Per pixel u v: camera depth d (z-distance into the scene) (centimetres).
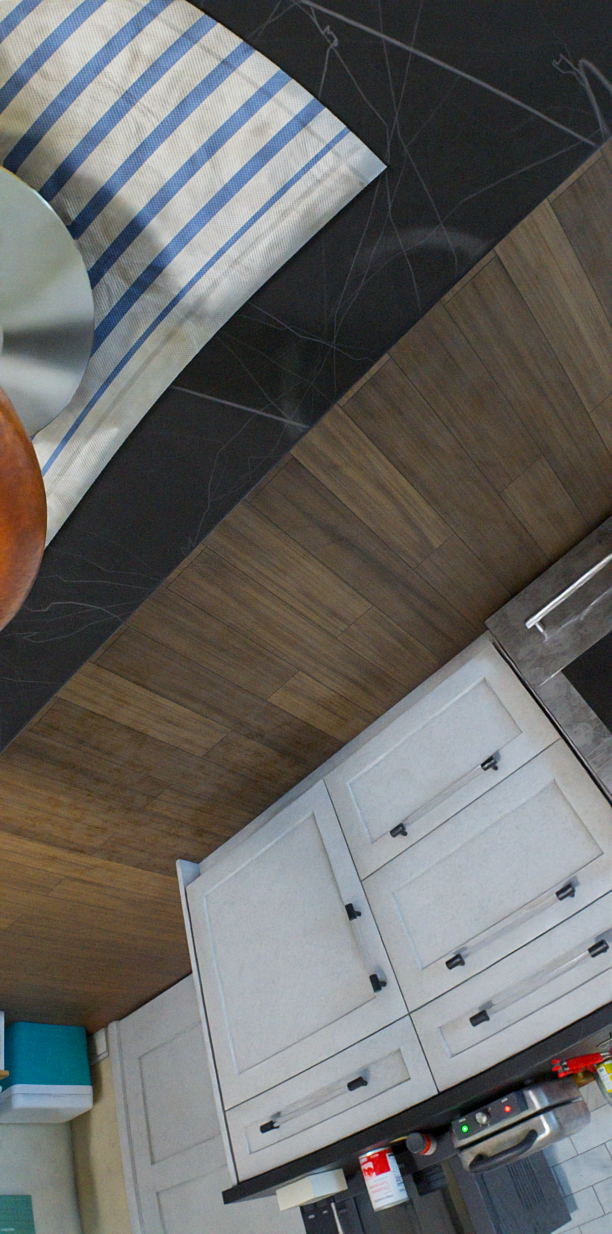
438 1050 117.3
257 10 10.1
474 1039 114.6
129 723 150.3
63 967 221.1
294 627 145.4
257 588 135.0
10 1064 230.5
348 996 136.3
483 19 11.0
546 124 12.7
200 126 11.1
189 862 196.5
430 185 13.0
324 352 14.8
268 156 11.7
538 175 13.4
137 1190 216.9
